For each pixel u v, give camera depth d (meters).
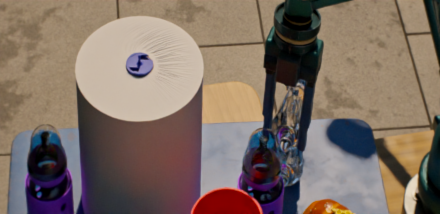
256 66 3.208
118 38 1.757
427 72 3.217
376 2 3.393
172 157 1.710
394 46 3.278
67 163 1.757
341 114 3.104
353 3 3.387
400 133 3.069
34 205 1.757
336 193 1.878
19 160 1.898
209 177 1.890
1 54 3.201
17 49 3.215
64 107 3.084
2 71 3.160
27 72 3.161
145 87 1.694
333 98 3.141
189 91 1.692
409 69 3.222
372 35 3.304
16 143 1.921
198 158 1.779
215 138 1.944
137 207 1.743
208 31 3.289
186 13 3.333
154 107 1.670
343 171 1.909
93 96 1.679
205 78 3.171
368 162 1.923
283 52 1.721
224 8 3.353
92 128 1.694
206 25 3.305
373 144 1.949
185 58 1.736
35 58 3.196
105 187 1.739
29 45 3.227
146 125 1.657
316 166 1.913
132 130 1.661
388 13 3.365
